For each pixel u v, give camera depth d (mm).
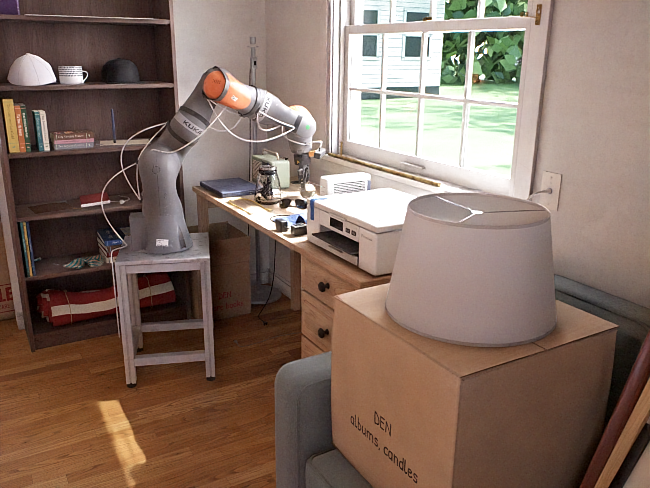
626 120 1679
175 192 2607
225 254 3286
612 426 1332
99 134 3162
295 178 3293
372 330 1363
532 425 1275
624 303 1497
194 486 2094
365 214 1943
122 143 3076
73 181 3159
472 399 1159
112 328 3195
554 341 1270
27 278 2909
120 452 2267
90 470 2169
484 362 1179
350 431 1517
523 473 1305
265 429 2413
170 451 2275
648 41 1596
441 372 1174
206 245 2747
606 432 1335
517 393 1222
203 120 2543
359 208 2016
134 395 2640
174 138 2577
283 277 3753
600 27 1707
